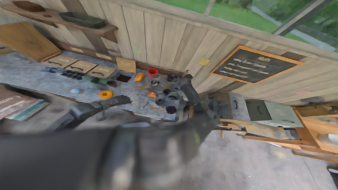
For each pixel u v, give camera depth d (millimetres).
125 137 143
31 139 101
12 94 1087
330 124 1047
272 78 807
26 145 97
